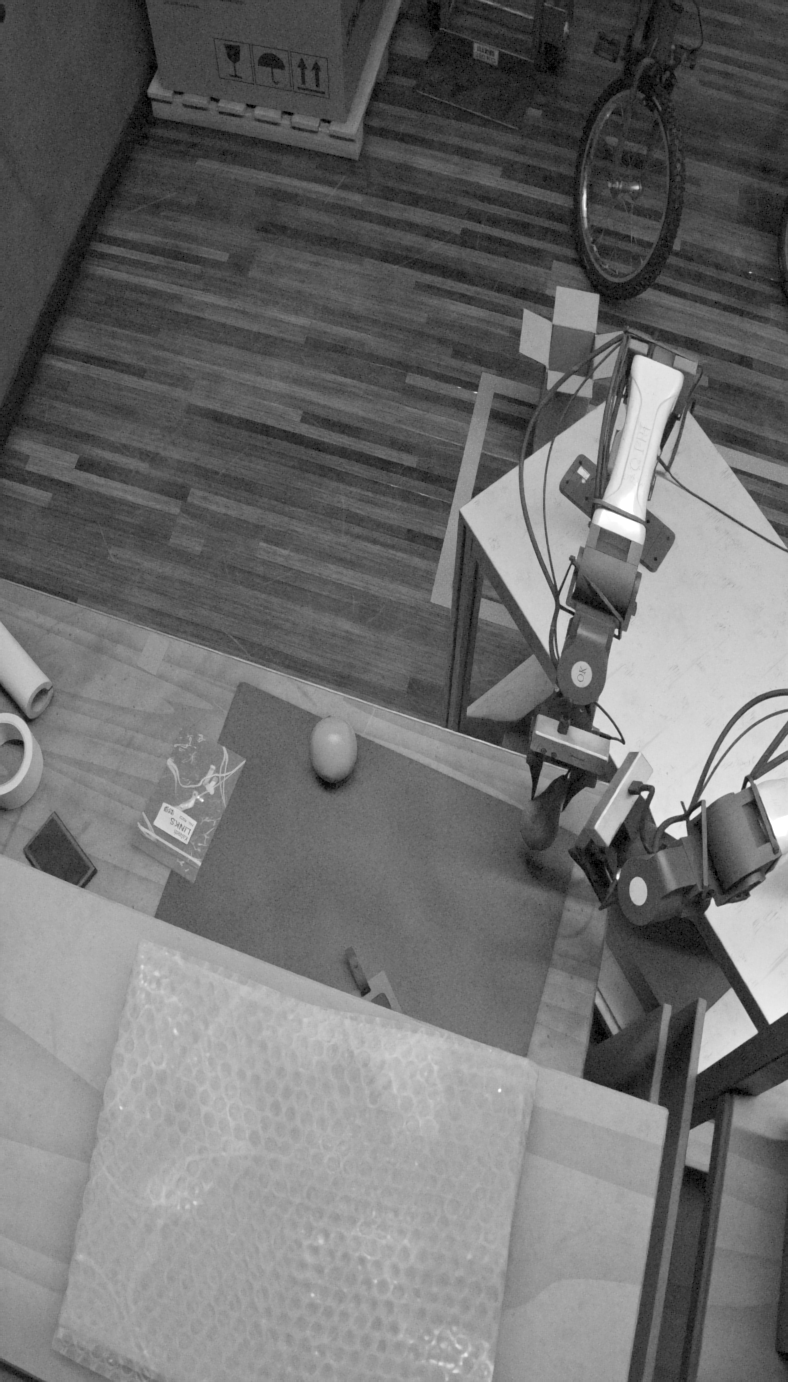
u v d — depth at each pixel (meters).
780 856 1.009
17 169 2.541
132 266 2.971
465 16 3.315
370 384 2.787
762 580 1.585
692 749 1.493
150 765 1.457
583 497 1.634
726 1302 1.137
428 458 2.698
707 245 2.933
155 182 3.088
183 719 1.479
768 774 1.476
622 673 1.538
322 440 2.729
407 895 1.378
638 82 2.526
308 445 2.725
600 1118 0.706
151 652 1.517
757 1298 1.137
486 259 2.930
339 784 1.435
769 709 1.510
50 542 2.653
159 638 1.525
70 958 0.757
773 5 3.316
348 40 2.856
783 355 2.787
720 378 2.764
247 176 3.080
